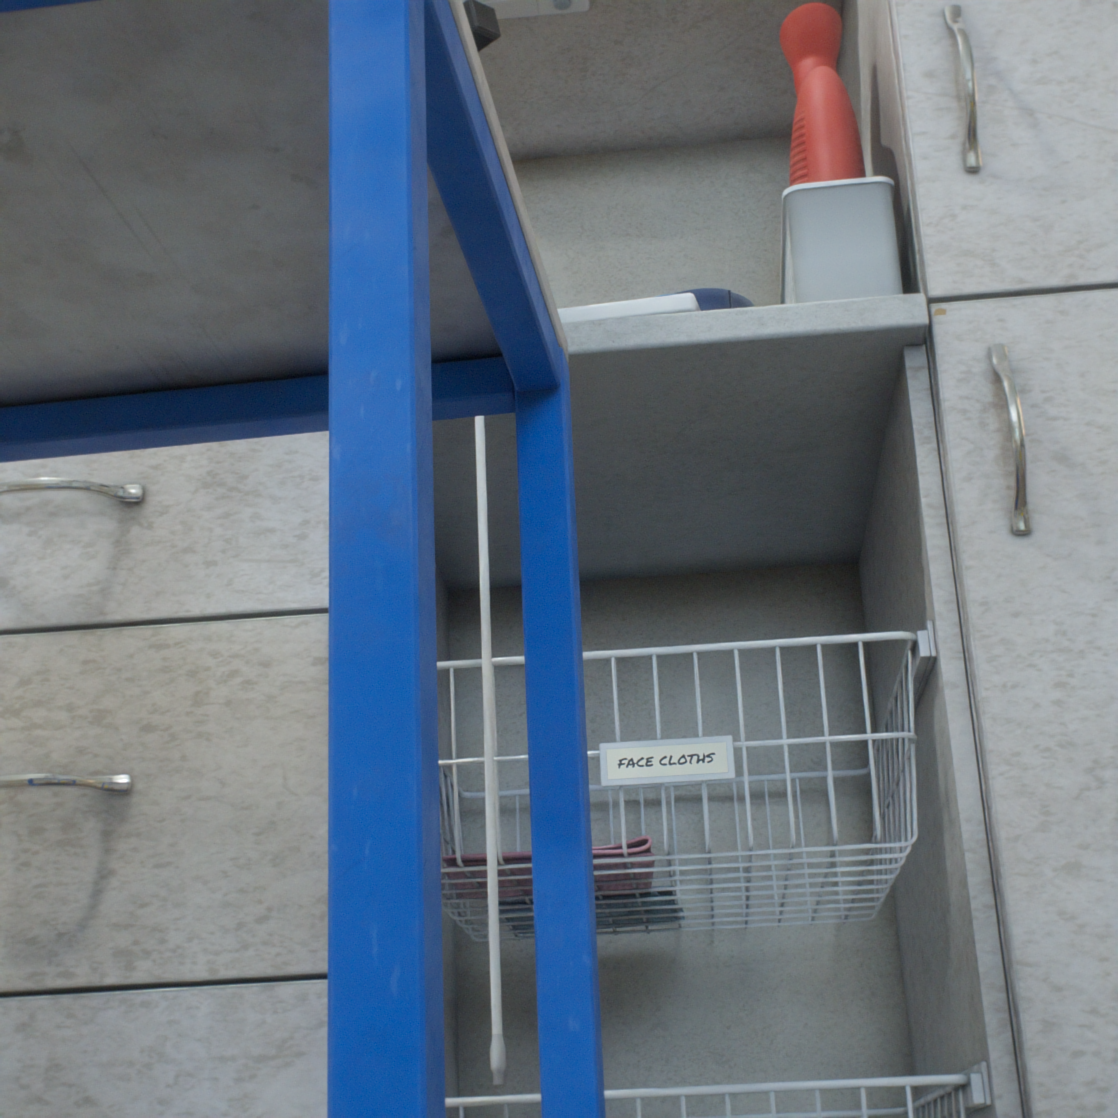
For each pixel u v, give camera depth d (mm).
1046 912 1216
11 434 1027
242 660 1327
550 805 909
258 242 877
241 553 1356
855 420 1518
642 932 1655
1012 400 1306
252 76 751
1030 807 1241
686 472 1609
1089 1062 1182
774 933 1738
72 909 1275
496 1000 1187
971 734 1282
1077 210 1392
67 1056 1240
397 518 547
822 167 1459
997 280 1378
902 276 1503
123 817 1294
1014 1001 1213
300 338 974
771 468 1609
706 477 1622
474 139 754
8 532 1379
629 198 2025
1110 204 1391
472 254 844
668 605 1859
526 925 1624
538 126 1993
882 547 1625
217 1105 1221
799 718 1807
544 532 959
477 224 819
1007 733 1259
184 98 764
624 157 2044
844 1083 1217
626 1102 1697
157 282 910
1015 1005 1210
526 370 962
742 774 1793
